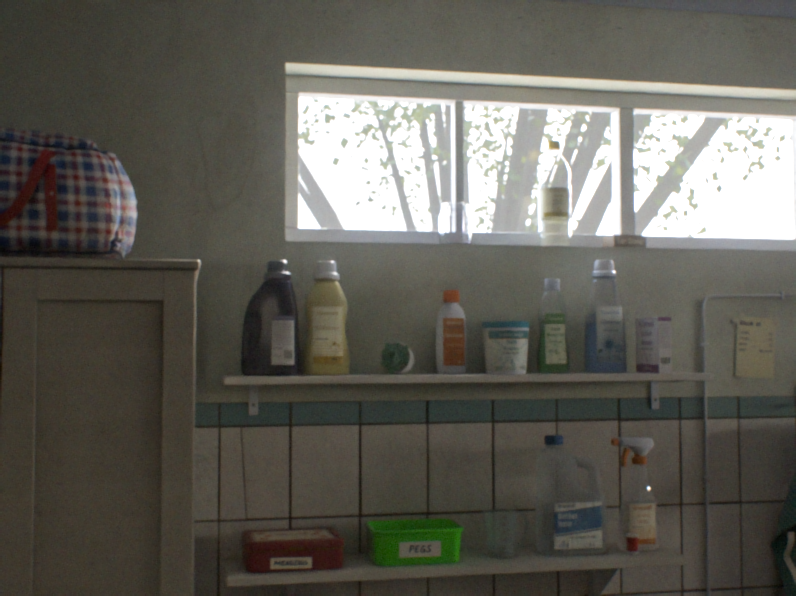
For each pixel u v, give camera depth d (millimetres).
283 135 2357
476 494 2404
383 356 2280
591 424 2470
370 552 2259
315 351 2254
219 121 2330
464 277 2426
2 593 1763
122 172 2005
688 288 2540
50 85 2260
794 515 2486
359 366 2365
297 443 2326
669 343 2348
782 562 2515
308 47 2381
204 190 2315
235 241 2323
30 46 2255
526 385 2443
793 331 2592
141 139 2293
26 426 1785
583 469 2460
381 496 2359
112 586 1807
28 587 1772
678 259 2539
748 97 2702
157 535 1827
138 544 1820
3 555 1766
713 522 2520
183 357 1845
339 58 2394
